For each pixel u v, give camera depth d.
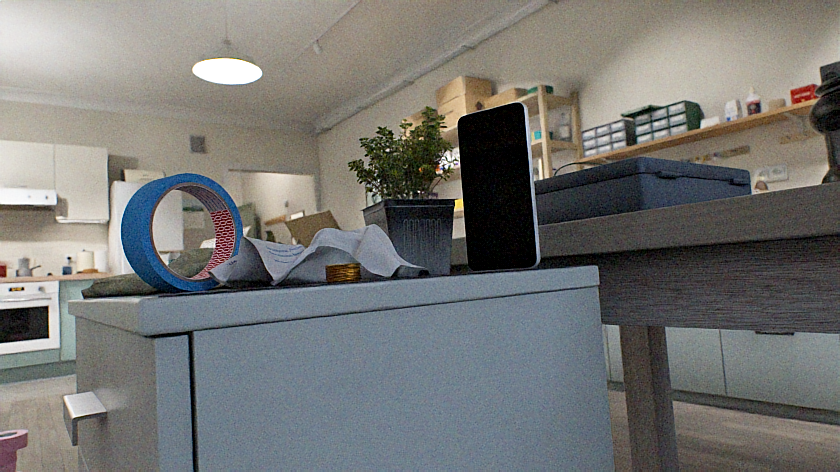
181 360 0.301
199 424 0.302
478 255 0.554
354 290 0.364
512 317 0.451
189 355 0.313
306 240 2.746
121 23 4.120
